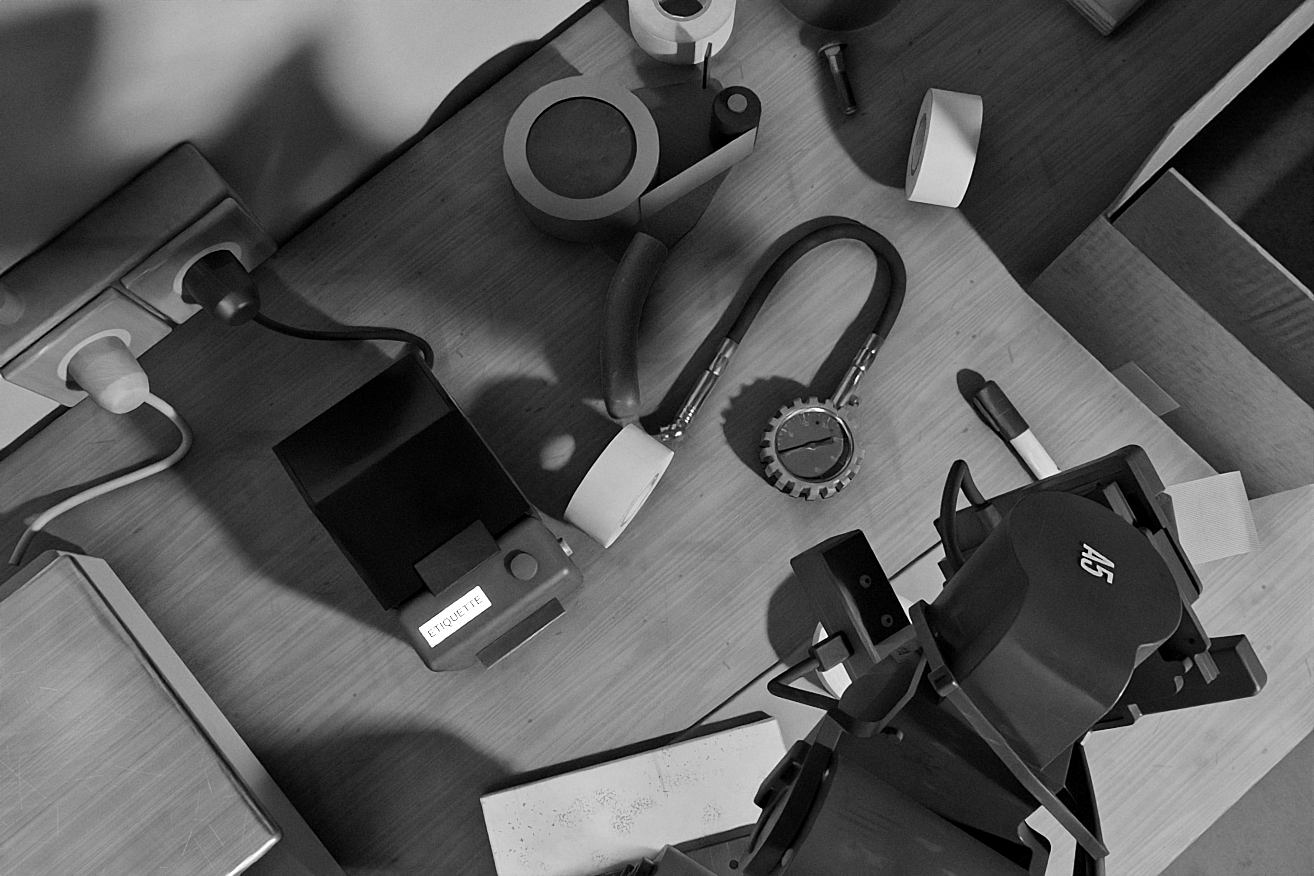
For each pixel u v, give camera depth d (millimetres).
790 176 924
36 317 720
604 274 910
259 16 702
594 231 886
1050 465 862
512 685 852
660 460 810
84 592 763
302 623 862
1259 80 930
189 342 903
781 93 937
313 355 900
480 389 894
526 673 854
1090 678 332
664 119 931
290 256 915
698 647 856
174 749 744
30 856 733
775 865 353
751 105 872
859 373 875
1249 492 860
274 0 699
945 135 844
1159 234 705
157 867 731
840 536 547
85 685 752
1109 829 830
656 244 867
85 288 724
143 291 742
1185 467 878
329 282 911
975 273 908
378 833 834
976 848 357
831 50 926
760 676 852
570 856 818
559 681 852
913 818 355
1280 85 929
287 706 851
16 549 853
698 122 931
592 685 852
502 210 921
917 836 349
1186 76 937
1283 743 840
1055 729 344
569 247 915
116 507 879
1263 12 947
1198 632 437
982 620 361
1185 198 648
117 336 763
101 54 638
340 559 871
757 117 872
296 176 872
